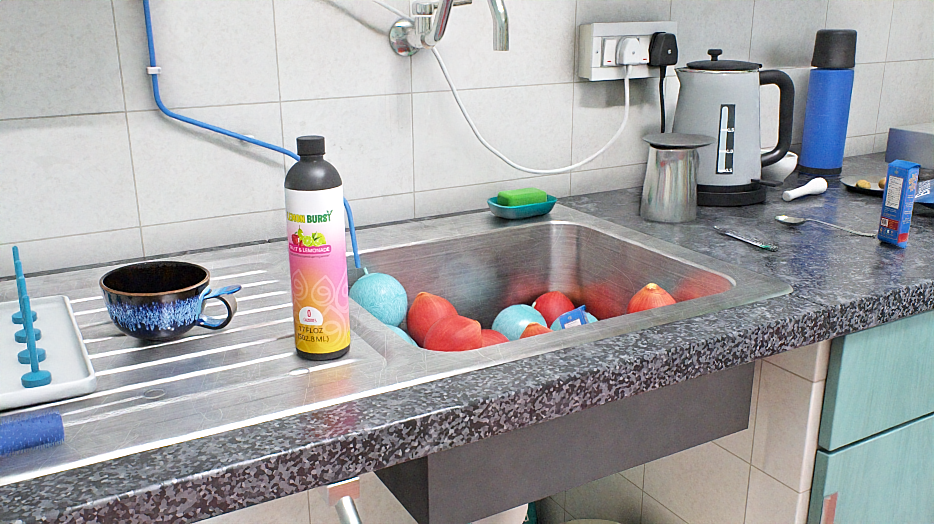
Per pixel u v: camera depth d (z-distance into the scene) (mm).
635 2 1417
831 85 1543
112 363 810
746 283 1004
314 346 806
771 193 1464
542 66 1360
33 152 1034
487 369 784
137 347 842
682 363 838
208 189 1150
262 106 1156
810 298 961
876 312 978
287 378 777
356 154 1242
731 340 865
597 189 1483
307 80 1178
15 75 1003
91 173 1072
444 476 837
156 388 739
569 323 1132
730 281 1021
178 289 819
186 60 1092
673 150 1250
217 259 1106
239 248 1148
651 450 977
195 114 1116
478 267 1236
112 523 592
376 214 1284
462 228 1246
